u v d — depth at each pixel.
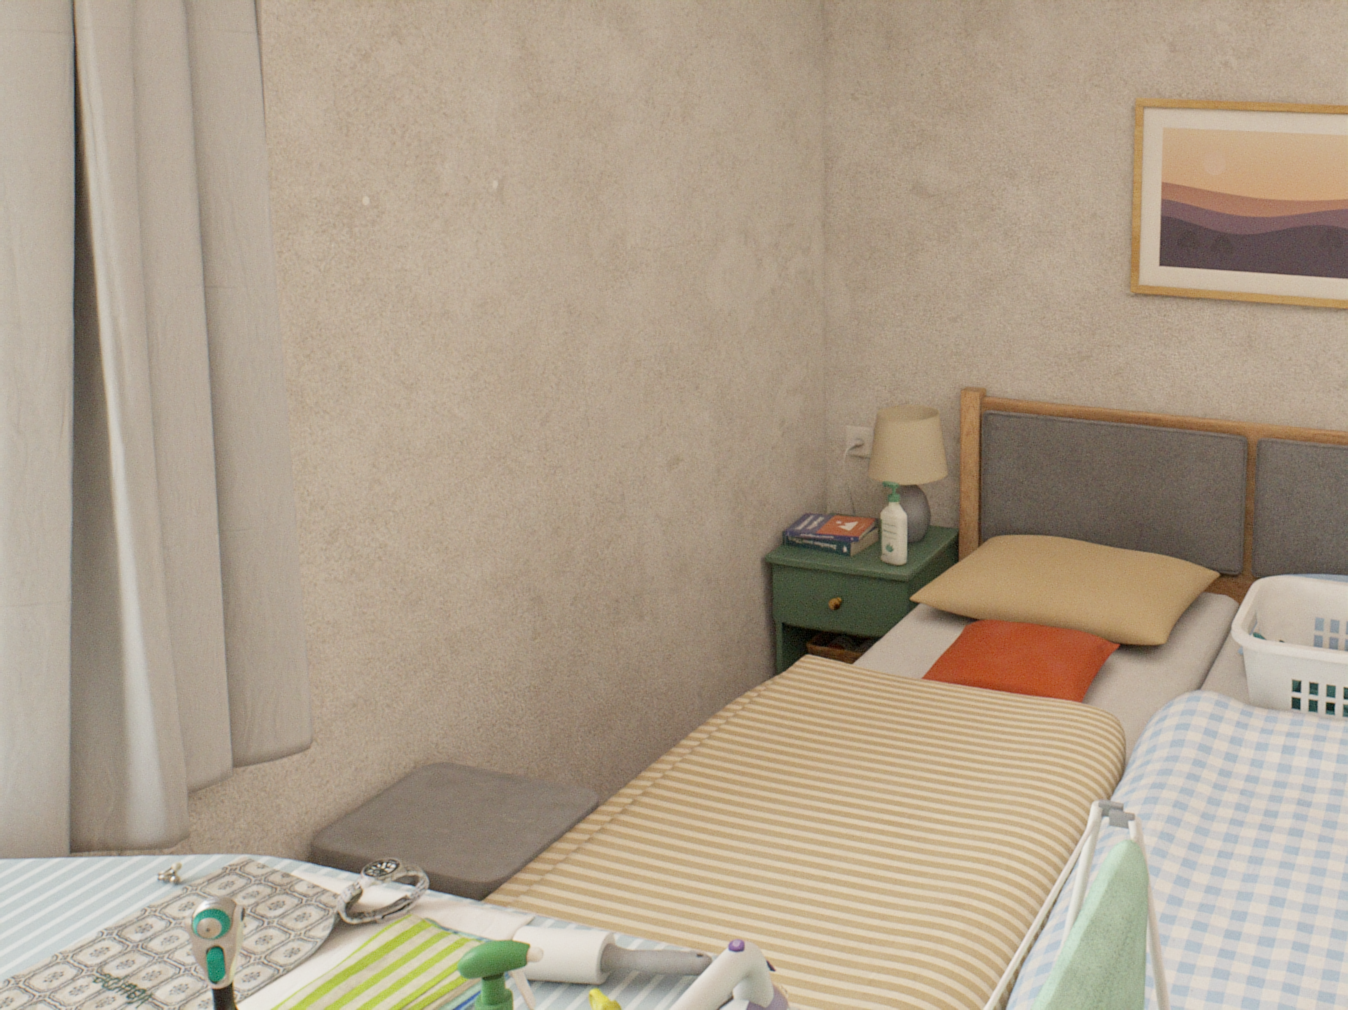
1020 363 3.950
